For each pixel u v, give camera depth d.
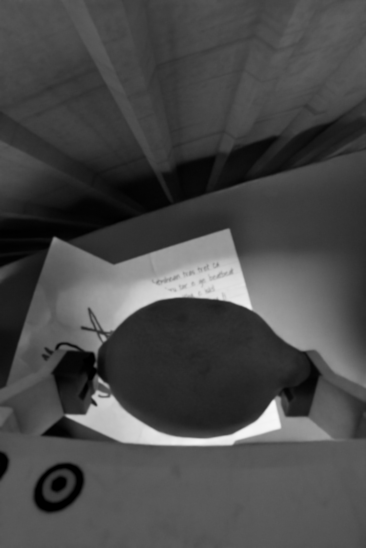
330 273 0.196
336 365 0.206
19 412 0.073
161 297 0.206
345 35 0.152
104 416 0.225
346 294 0.197
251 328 0.073
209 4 0.105
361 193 0.185
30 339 0.219
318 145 0.411
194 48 0.130
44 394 0.080
